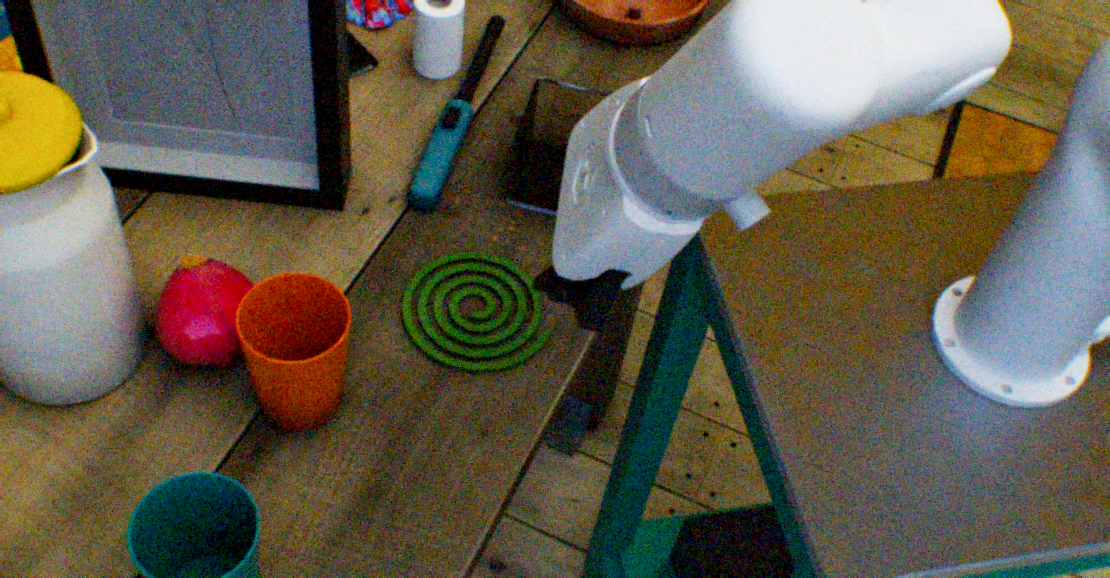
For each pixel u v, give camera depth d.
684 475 1.763
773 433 0.932
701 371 1.879
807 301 1.013
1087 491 0.926
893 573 0.868
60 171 0.736
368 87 1.119
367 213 1.027
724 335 1.019
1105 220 0.831
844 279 1.032
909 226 1.076
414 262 1.000
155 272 0.969
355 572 0.831
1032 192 0.880
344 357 0.854
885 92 0.534
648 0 1.225
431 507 0.867
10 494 0.842
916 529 0.892
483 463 0.892
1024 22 2.486
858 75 0.519
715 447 1.803
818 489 0.904
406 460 0.888
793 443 0.927
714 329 1.042
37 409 0.884
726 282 1.017
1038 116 2.314
